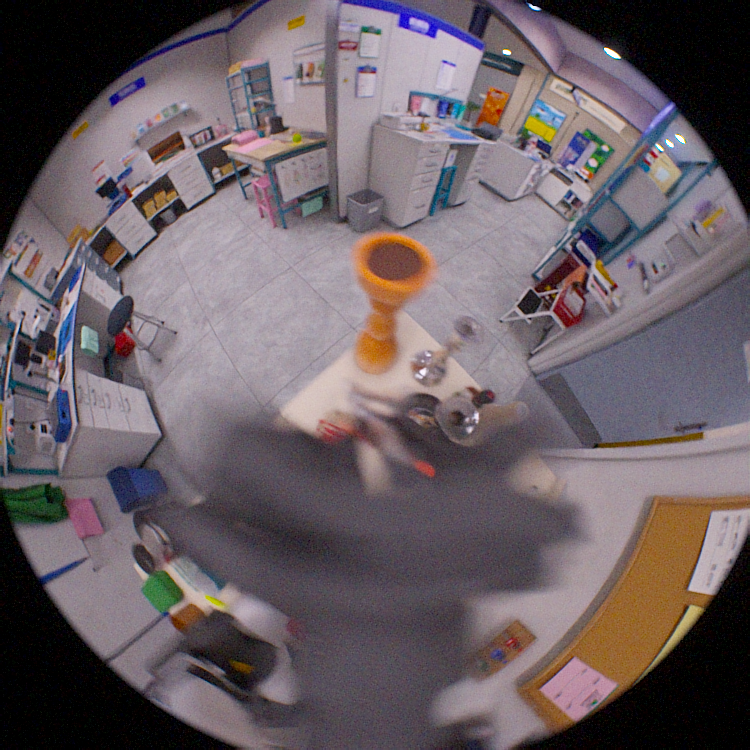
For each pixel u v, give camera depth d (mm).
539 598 235
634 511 201
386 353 442
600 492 329
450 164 1360
